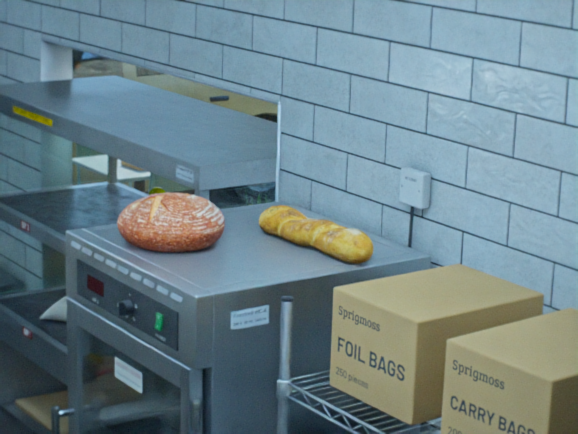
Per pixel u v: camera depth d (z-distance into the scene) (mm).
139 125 4363
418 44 3425
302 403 3038
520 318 2981
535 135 3139
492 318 2929
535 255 3187
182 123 4416
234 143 4140
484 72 3249
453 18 3312
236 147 4086
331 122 3747
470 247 3361
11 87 4981
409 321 2821
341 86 3693
